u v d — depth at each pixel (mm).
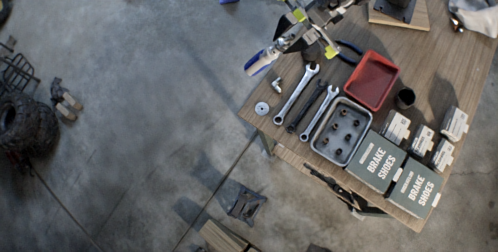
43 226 1633
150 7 1983
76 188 1679
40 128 1628
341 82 834
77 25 2043
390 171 713
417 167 706
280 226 1498
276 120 825
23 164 1732
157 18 1945
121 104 1796
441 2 872
